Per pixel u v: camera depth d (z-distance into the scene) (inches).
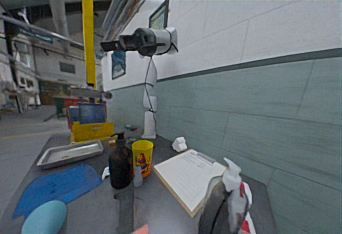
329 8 9.22
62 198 8.88
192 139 25.08
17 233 6.04
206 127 21.97
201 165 16.47
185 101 25.48
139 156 11.77
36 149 51.91
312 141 11.49
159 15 28.55
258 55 14.41
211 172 14.84
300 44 11.30
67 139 21.75
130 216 6.96
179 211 9.00
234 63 16.82
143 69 38.92
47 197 8.70
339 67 9.45
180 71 25.65
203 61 20.86
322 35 9.96
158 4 28.99
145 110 40.89
